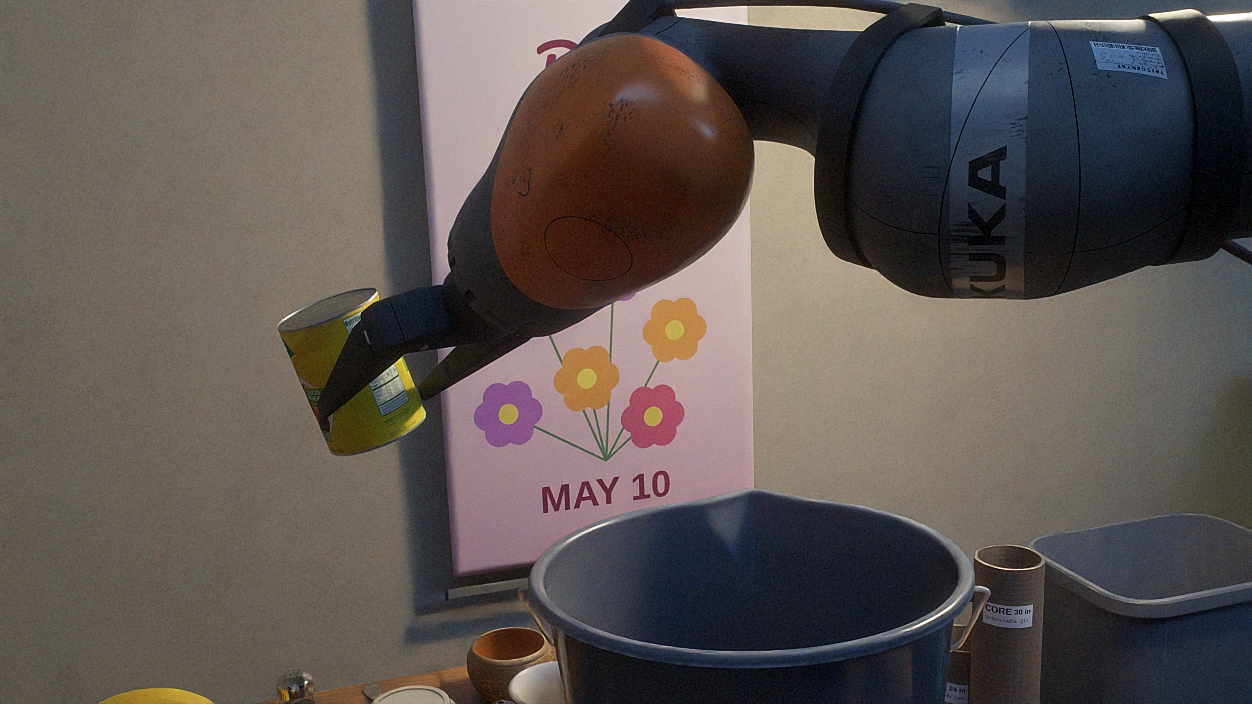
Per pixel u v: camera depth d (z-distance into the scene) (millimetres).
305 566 1665
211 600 1634
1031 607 1476
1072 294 1971
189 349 1561
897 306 1874
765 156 1756
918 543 900
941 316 1902
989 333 1936
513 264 663
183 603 1623
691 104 588
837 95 579
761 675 709
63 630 1582
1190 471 2122
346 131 1568
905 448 1930
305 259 1584
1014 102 539
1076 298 1975
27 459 1527
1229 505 2166
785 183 1774
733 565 992
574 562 914
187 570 1616
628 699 748
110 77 1470
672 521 982
